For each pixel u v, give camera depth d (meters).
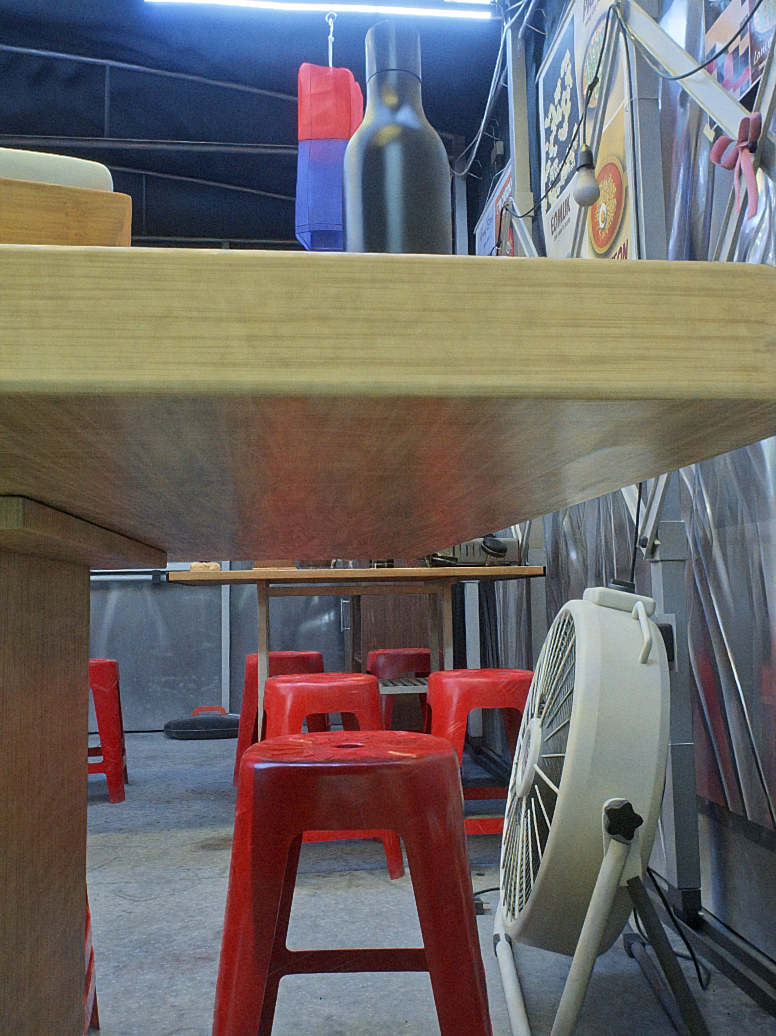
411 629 3.665
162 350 0.233
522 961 1.561
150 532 0.675
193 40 3.400
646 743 1.161
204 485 0.413
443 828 1.036
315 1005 1.406
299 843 1.289
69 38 3.498
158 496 0.452
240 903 1.019
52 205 0.277
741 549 4.280
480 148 3.760
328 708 2.065
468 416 0.268
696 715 4.687
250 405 0.248
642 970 1.513
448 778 1.068
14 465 0.344
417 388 0.240
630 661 1.235
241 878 1.028
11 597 0.600
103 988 1.483
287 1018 1.364
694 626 4.785
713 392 0.250
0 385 0.228
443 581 2.589
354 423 0.276
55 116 4.108
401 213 0.520
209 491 0.436
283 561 2.412
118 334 0.232
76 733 0.779
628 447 0.330
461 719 2.098
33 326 0.230
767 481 4.043
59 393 0.231
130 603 4.492
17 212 0.275
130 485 0.408
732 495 4.363
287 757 1.091
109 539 0.638
